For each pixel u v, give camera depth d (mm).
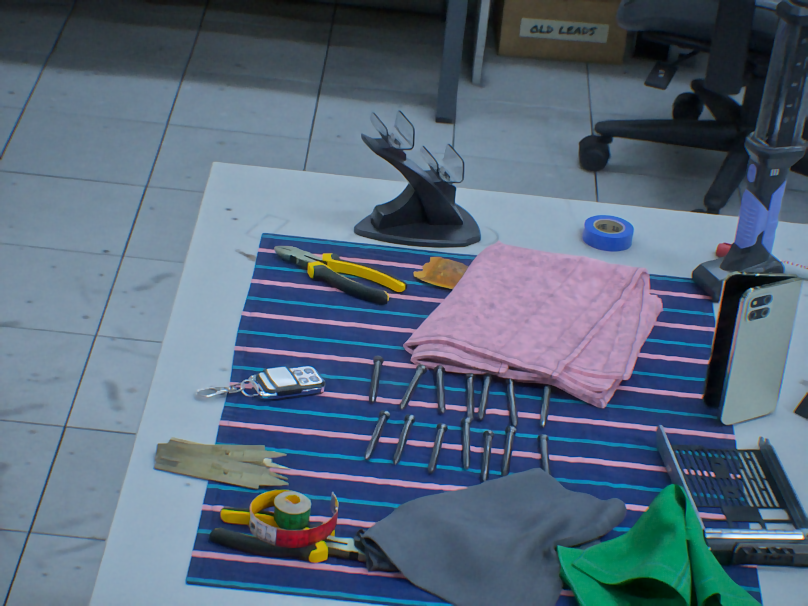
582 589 1926
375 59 5050
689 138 4575
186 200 4335
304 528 1973
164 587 1902
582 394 2226
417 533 1980
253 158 4531
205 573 1923
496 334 2277
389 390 2219
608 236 2533
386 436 2145
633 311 2367
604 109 4923
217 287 2377
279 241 2481
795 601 1972
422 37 5193
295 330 2309
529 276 2395
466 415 2193
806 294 2492
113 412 3634
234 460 2060
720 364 2225
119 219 4237
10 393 3656
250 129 4653
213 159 4509
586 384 2225
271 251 2458
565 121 4844
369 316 2349
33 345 3797
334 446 2120
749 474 2150
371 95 4869
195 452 2067
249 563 1942
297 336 2298
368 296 2372
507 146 4701
